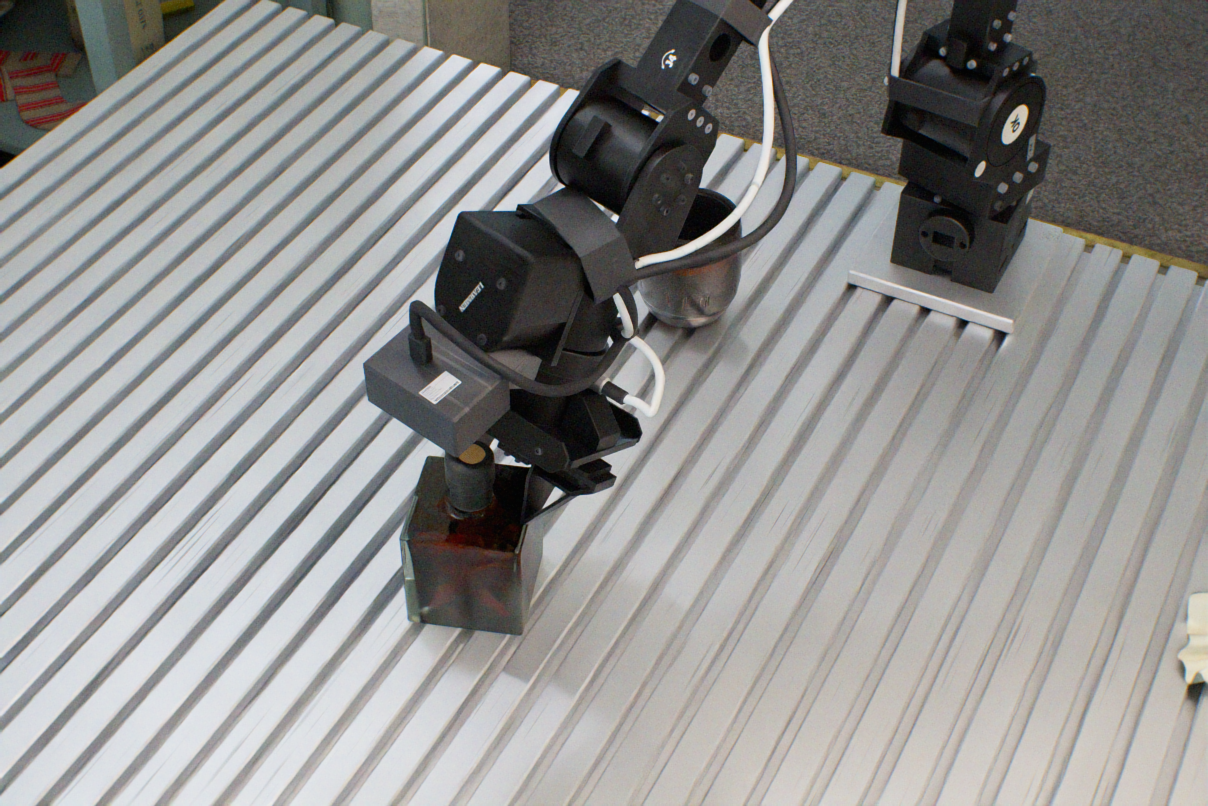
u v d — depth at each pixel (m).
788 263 1.380
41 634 1.093
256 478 1.197
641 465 1.228
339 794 1.012
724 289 1.288
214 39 1.614
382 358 0.935
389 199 1.435
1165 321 1.334
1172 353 1.325
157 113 1.523
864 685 1.086
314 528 1.163
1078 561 1.158
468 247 0.954
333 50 1.603
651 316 1.337
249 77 1.567
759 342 1.309
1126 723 1.070
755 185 0.985
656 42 0.981
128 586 1.130
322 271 1.364
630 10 3.383
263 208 1.423
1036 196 2.953
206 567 1.152
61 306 1.328
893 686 1.073
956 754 1.038
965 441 1.234
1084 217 2.911
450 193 1.442
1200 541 1.183
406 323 1.320
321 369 1.280
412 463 1.210
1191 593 1.132
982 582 1.137
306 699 1.072
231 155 1.478
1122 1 3.436
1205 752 1.040
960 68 1.217
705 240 0.984
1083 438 1.255
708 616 1.112
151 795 1.007
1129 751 1.040
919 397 1.285
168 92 1.549
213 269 1.374
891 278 1.347
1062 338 1.318
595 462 1.040
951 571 1.143
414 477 1.200
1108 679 1.080
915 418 1.252
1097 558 1.154
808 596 1.141
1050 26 3.362
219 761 1.025
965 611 1.134
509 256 0.936
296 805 1.004
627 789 1.015
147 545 1.150
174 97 1.542
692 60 0.967
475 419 0.926
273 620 1.104
